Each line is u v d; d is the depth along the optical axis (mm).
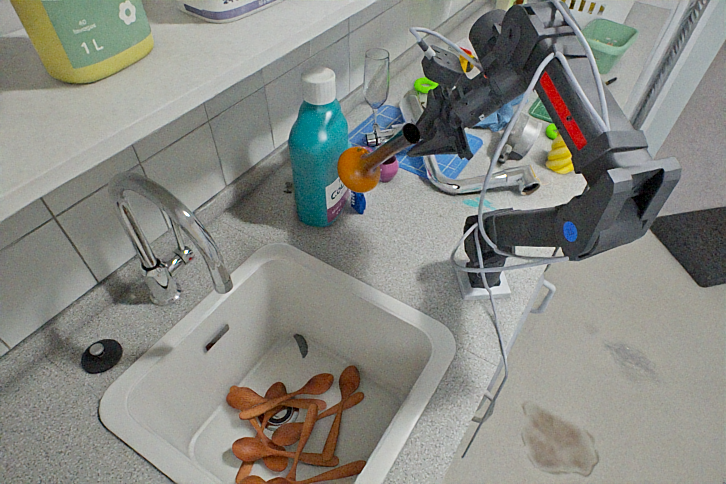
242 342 905
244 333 899
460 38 1548
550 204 1016
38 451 632
